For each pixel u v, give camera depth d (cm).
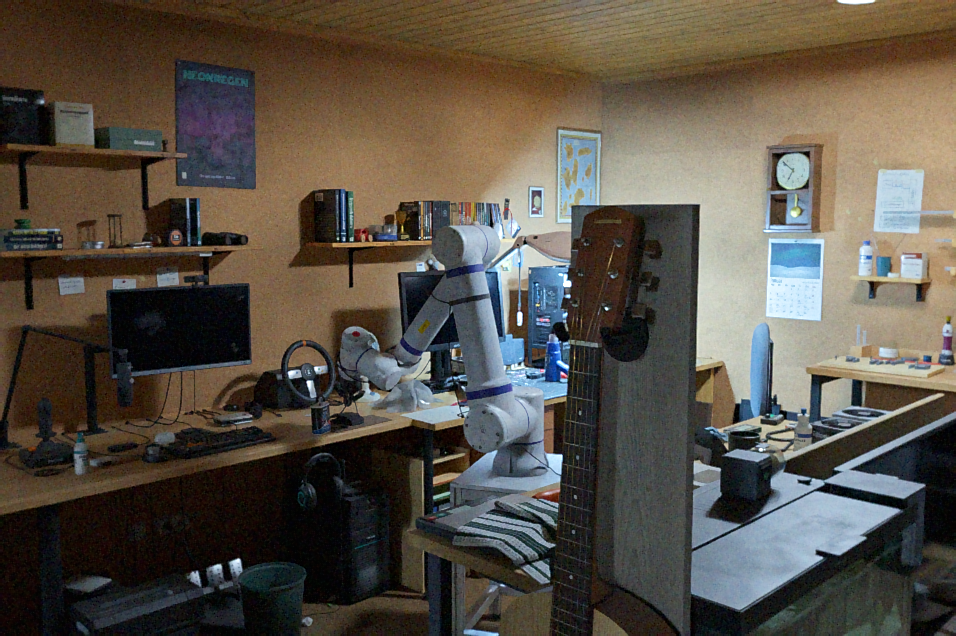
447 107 464.1
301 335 410.3
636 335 106.6
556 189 528.9
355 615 351.1
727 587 116.6
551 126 523.2
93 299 342.0
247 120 382.7
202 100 367.5
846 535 133.9
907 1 359.2
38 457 290.8
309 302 412.1
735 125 493.4
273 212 395.2
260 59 385.2
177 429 343.6
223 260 379.7
